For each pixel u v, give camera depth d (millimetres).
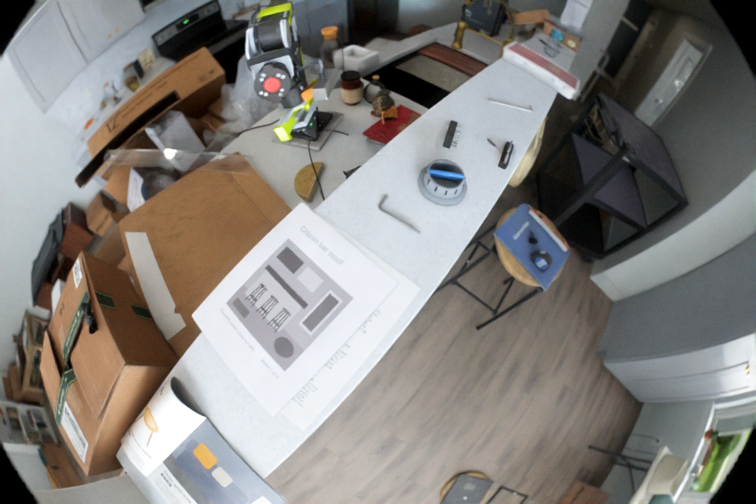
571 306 1509
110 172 1080
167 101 1147
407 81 1307
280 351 345
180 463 254
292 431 303
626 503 498
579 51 1881
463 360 1407
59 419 159
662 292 960
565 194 1635
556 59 753
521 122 536
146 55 1232
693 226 623
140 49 1178
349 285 383
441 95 1314
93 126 1079
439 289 1422
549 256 784
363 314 368
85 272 307
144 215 577
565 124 2264
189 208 621
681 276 812
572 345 1404
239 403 314
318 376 335
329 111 863
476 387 1342
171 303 482
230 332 352
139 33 1041
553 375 1337
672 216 780
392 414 1294
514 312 1508
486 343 1441
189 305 492
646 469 565
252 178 711
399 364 1405
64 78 552
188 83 1222
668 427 673
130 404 275
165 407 264
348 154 801
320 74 376
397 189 449
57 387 195
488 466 1134
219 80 1358
